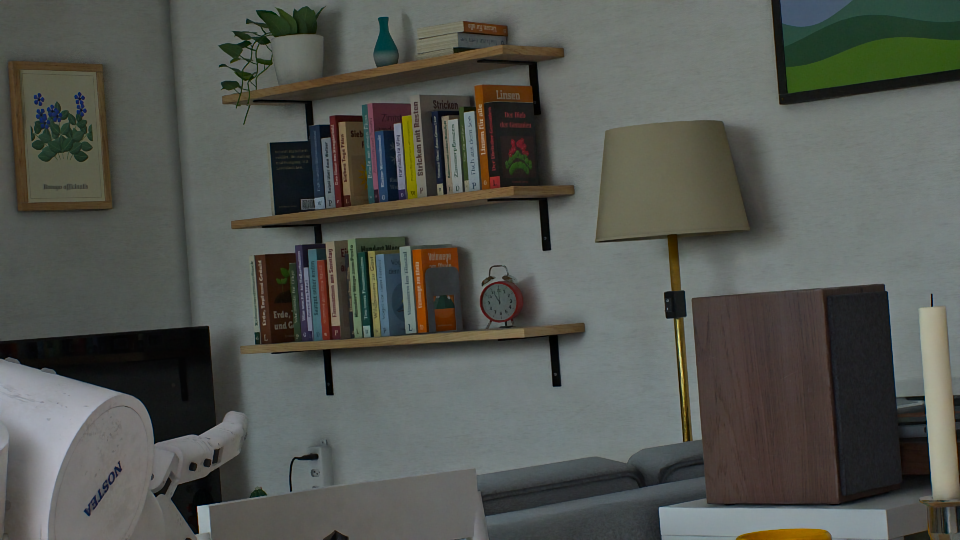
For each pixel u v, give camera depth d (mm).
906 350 4610
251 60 5612
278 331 5701
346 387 5774
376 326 5419
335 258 5511
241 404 6063
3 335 5720
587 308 5201
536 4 5272
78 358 5589
